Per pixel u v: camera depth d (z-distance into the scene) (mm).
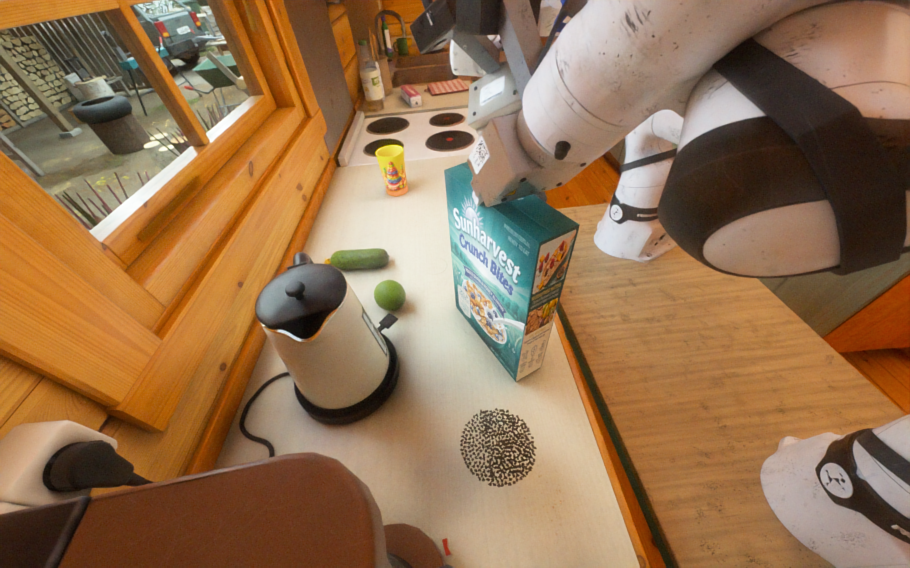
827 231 141
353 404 505
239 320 594
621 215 774
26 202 307
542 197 2539
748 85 159
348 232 882
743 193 148
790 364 603
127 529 165
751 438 523
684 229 181
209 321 495
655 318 698
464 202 434
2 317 271
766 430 530
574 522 407
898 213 126
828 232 141
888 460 335
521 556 389
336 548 152
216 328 509
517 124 286
